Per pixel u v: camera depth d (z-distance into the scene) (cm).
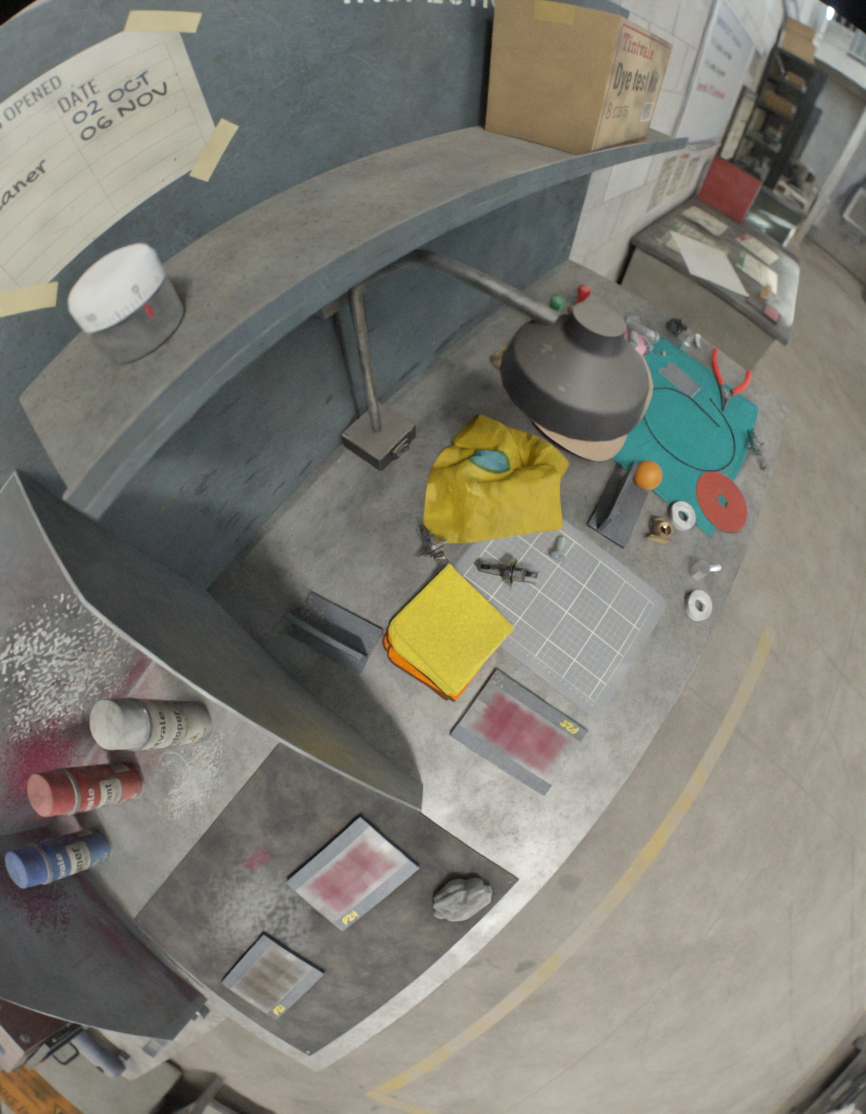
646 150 34.4
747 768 133.9
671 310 132.7
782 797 128.8
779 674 144.4
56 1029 21.7
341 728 51.4
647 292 133.5
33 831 45.1
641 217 109.4
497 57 21.2
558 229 70.6
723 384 73.1
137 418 17.2
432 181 26.4
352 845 50.9
